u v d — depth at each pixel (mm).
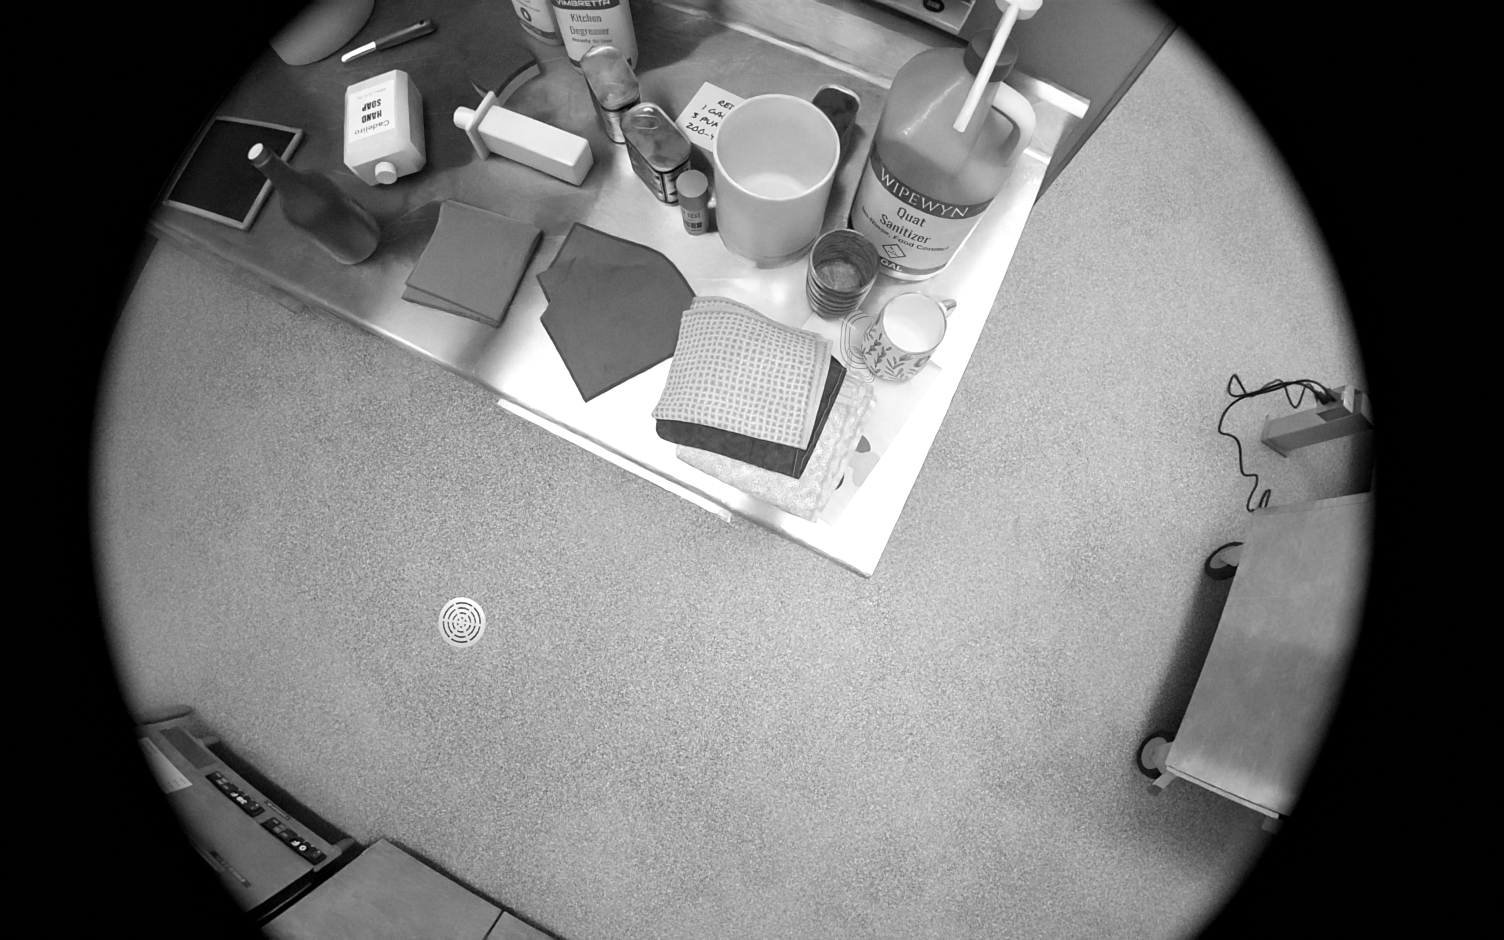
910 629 1536
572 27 674
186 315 1667
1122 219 1683
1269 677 1120
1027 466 1588
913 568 1555
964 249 725
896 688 1517
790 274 721
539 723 1510
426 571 1561
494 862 1463
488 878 1457
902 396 700
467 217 710
